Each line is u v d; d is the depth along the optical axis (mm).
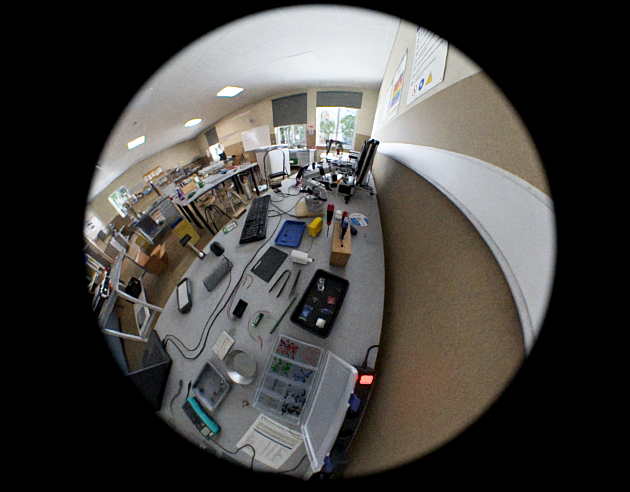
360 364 205
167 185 2657
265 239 487
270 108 2305
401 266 377
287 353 218
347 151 3144
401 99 362
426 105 165
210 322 234
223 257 408
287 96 1916
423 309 196
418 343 156
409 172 406
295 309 291
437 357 90
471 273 99
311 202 589
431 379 68
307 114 2418
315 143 3203
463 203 106
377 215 653
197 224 1443
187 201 853
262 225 517
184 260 1081
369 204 735
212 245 403
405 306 273
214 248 410
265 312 295
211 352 172
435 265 206
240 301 304
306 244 479
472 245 107
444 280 163
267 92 1614
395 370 164
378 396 138
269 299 324
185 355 124
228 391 106
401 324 252
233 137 3303
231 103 1575
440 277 178
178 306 212
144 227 960
